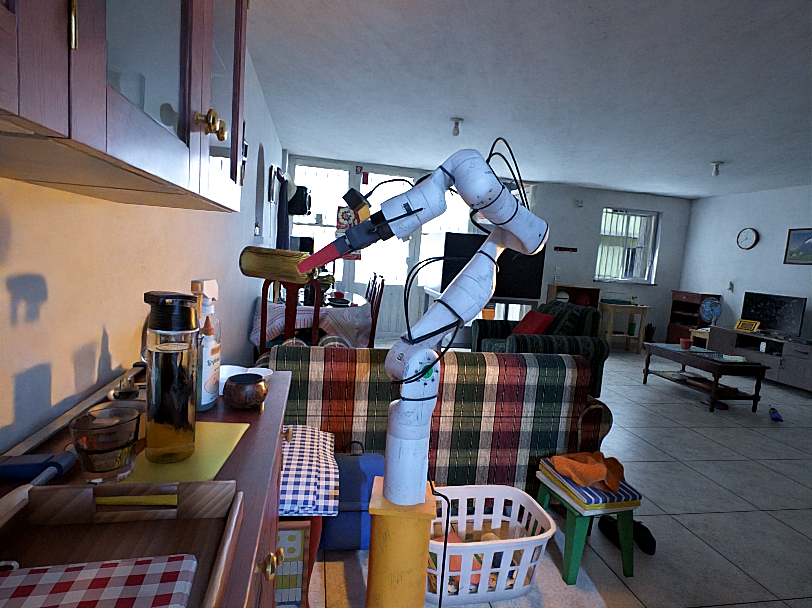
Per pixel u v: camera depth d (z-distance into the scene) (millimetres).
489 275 1014
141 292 1247
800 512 2422
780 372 5051
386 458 968
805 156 4118
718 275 6416
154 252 1331
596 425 2161
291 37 2519
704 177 5324
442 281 4759
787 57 2323
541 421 2110
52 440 744
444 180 835
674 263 7037
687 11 1983
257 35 2526
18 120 299
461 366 2007
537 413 2101
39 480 588
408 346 949
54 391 846
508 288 4883
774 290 5625
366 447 1970
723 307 6311
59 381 861
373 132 4418
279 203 5050
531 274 4905
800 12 1927
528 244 1035
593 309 4044
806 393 5039
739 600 1727
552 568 1829
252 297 3523
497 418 2066
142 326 1268
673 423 3700
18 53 285
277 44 2621
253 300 3592
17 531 498
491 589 1644
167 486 543
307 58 2786
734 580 1839
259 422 882
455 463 2059
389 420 958
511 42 2385
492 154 904
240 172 1100
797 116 3139
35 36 300
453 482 2070
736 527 2230
